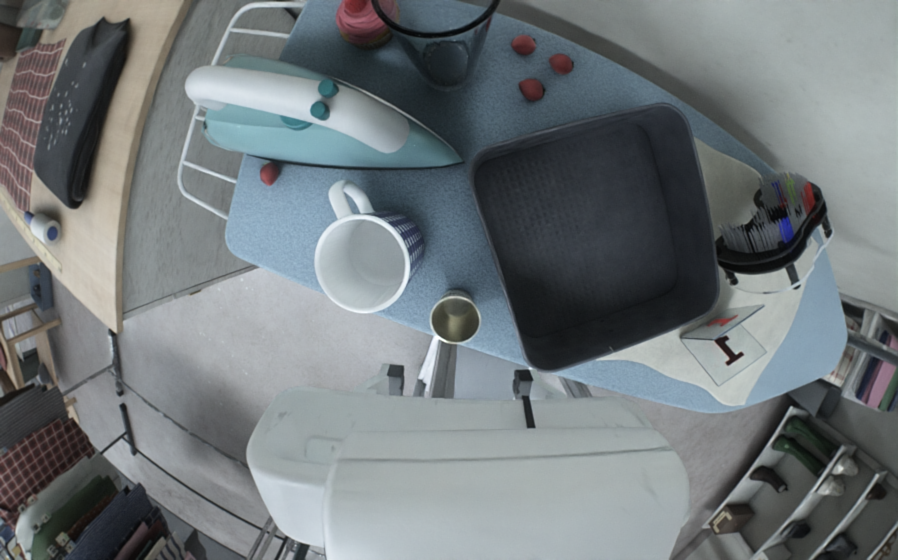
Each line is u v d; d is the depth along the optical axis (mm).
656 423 1417
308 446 124
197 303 1281
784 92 271
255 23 474
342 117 206
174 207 484
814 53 179
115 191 333
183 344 1323
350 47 313
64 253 349
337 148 279
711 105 412
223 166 593
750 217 351
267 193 343
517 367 1067
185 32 328
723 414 1428
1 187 300
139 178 372
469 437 52
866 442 796
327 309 1286
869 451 747
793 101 273
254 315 1291
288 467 99
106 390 1412
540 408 164
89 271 357
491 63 320
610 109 329
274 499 97
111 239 348
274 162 337
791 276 251
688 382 394
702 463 1497
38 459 416
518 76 323
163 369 1356
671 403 403
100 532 427
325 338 1310
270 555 1675
